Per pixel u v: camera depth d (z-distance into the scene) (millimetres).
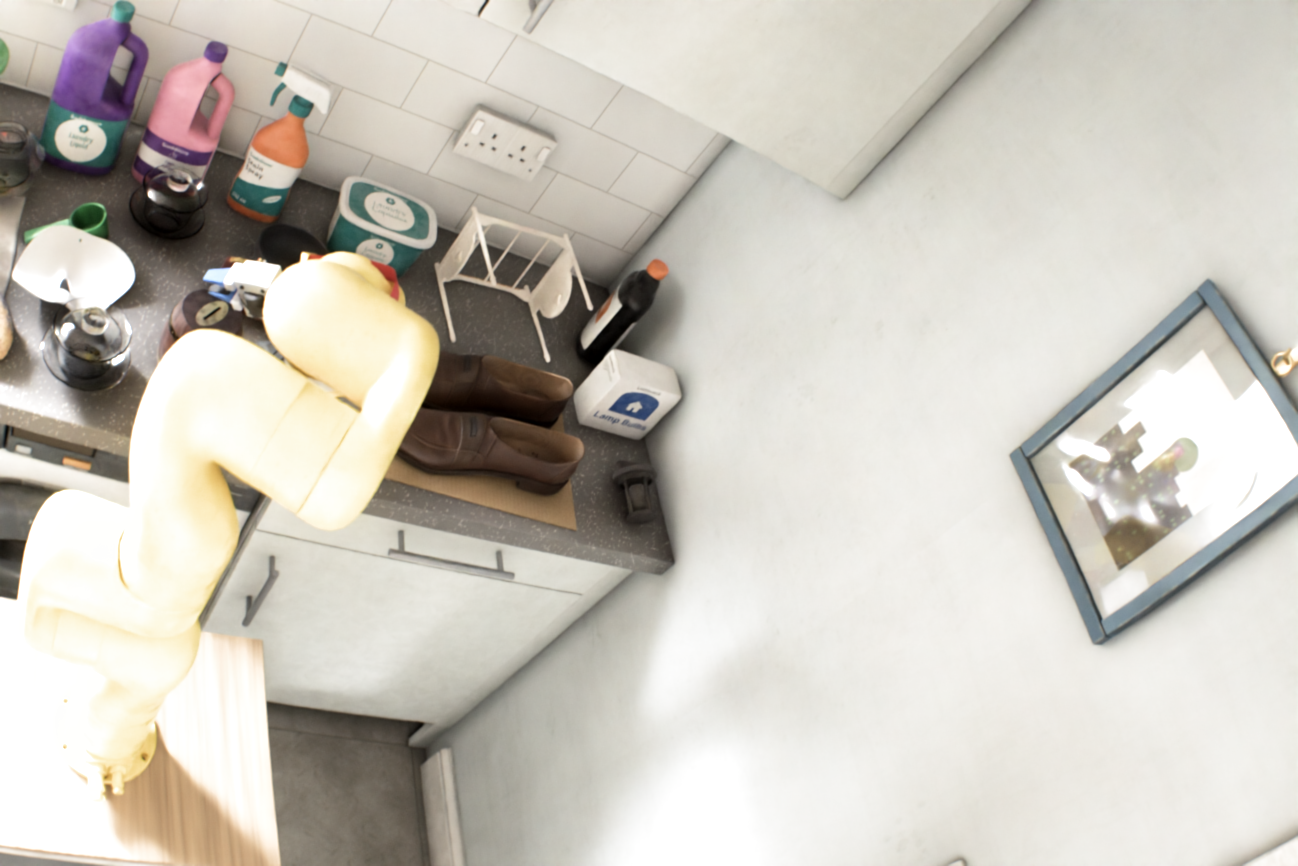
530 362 1576
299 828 1740
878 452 1194
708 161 1658
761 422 1395
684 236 1681
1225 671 747
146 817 907
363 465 630
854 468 1222
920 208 1227
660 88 1157
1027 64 1114
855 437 1234
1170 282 892
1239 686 730
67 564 639
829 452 1267
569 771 1568
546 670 1705
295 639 1552
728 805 1245
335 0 1289
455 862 1778
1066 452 952
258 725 1064
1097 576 885
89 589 649
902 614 1097
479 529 1312
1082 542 910
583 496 1452
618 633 1554
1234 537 754
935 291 1175
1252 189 821
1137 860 760
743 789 1231
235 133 1426
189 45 1284
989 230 1120
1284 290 776
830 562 1215
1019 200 1089
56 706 909
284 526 1298
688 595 1434
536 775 1647
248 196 1360
